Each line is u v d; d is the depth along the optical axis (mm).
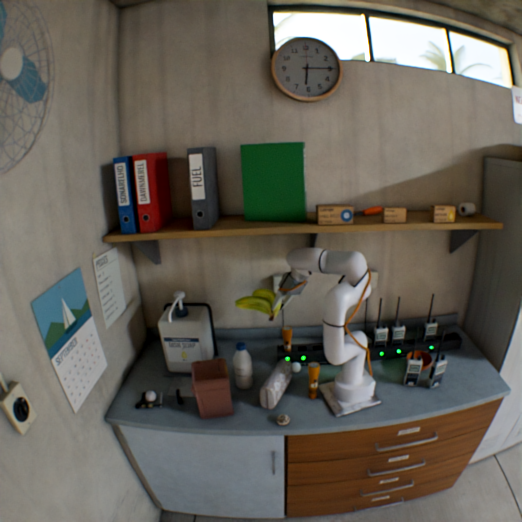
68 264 967
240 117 1314
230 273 1529
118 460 1092
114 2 1047
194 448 1089
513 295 1126
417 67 1268
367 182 1379
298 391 1224
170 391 1232
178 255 1511
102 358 1132
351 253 1015
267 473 1127
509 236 1156
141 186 1158
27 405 621
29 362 707
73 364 928
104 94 1160
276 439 1053
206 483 1172
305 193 1225
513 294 1126
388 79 1231
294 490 1171
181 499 1241
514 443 1413
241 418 1093
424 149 1318
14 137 660
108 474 980
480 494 1164
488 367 1163
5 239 657
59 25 735
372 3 1112
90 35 952
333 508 1236
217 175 1370
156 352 1516
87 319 1058
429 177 1356
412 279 1511
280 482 1149
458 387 1095
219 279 1540
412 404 1064
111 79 1202
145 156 1123
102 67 1104
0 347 598
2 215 643
